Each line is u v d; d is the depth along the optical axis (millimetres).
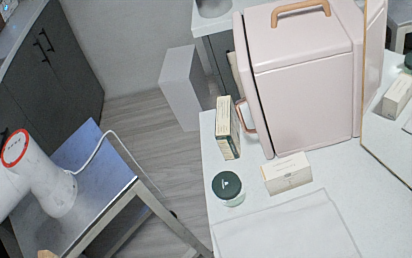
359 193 635
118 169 703
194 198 1384
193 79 1513
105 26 1508
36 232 515
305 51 533
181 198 1377
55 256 343
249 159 691
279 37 560
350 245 551
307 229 564
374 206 614
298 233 559
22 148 475
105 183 667
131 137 1618
